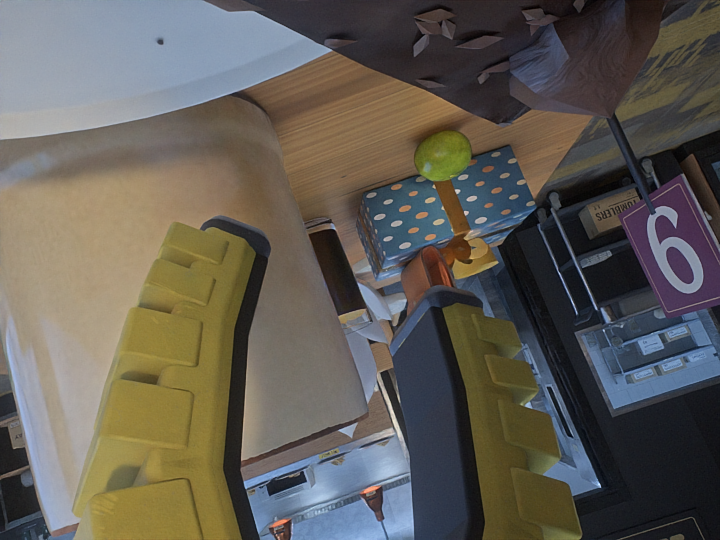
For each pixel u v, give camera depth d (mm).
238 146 446
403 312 9122
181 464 91
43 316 398
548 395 5550
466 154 667
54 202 401
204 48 222
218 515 88
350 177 726
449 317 138
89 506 83
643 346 8933
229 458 96
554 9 116
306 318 428
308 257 466
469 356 131
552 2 114
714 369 9171
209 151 428
